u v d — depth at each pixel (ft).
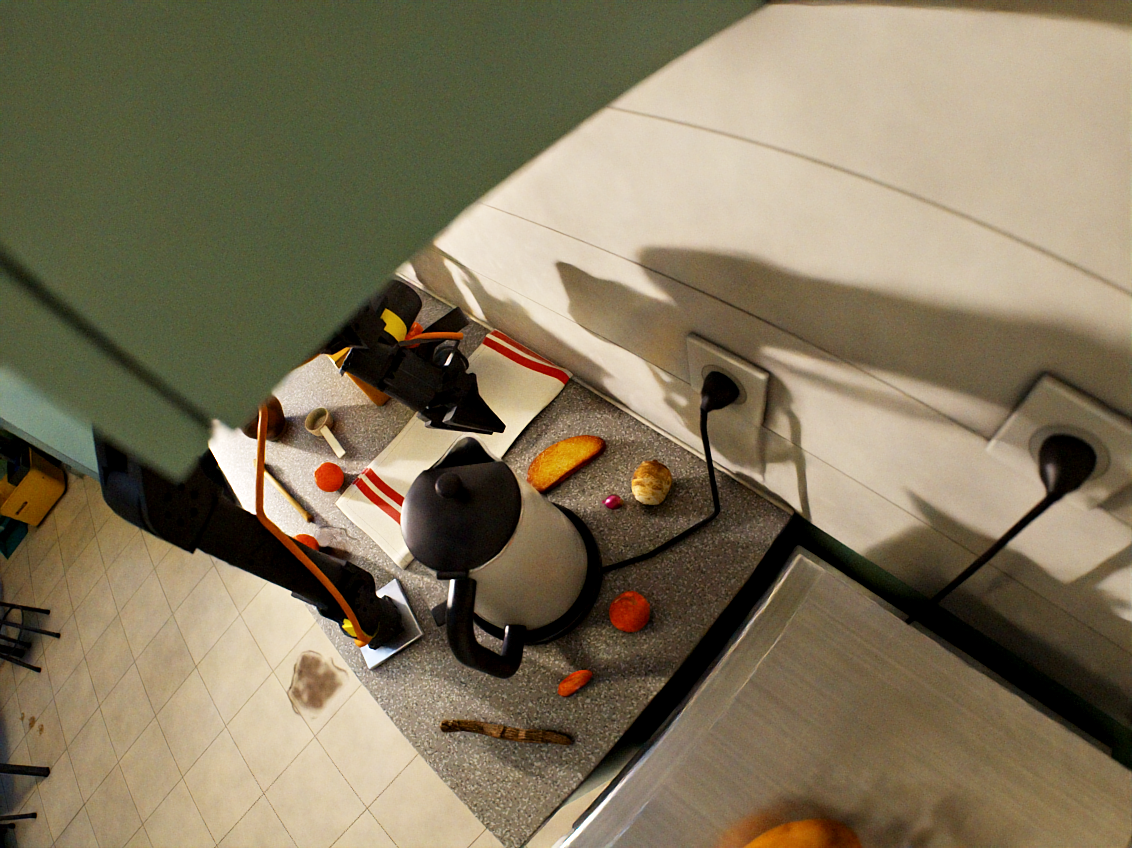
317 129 0.339
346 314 0.447
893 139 0.692
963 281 0.787
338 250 0.408
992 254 0.708
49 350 0.268
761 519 2.031
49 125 0.207
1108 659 1.139
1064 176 0.537
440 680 1.972
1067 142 0.504
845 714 1.055
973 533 1.263
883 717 1.029
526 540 1.527
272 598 5.693
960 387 0.963
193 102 0.264
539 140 0.505
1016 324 0.761
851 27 0.598
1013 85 0.505
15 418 4.463
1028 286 0.696
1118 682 1.165
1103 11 0.371
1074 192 0.541
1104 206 0.521
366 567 2.297
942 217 0.731
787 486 1.886
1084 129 0.477
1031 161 0.559
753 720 1.100
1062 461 0.778
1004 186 0.615
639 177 1.181
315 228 0.382
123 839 4.377
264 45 0.277
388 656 2.036
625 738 2.181
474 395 1.982
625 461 2.289
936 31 0.524
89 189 0.242
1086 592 1.050
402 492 2.447
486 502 1.491
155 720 5.139
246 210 0.331
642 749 1.868
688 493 2.155
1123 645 1.053
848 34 0.609
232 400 0.397
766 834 0.872
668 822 1.023
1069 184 0.539
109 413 0.321
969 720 0.969
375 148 0.383
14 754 5.196
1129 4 0.346
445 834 4.069
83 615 6.224
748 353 1.442
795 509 1.983
